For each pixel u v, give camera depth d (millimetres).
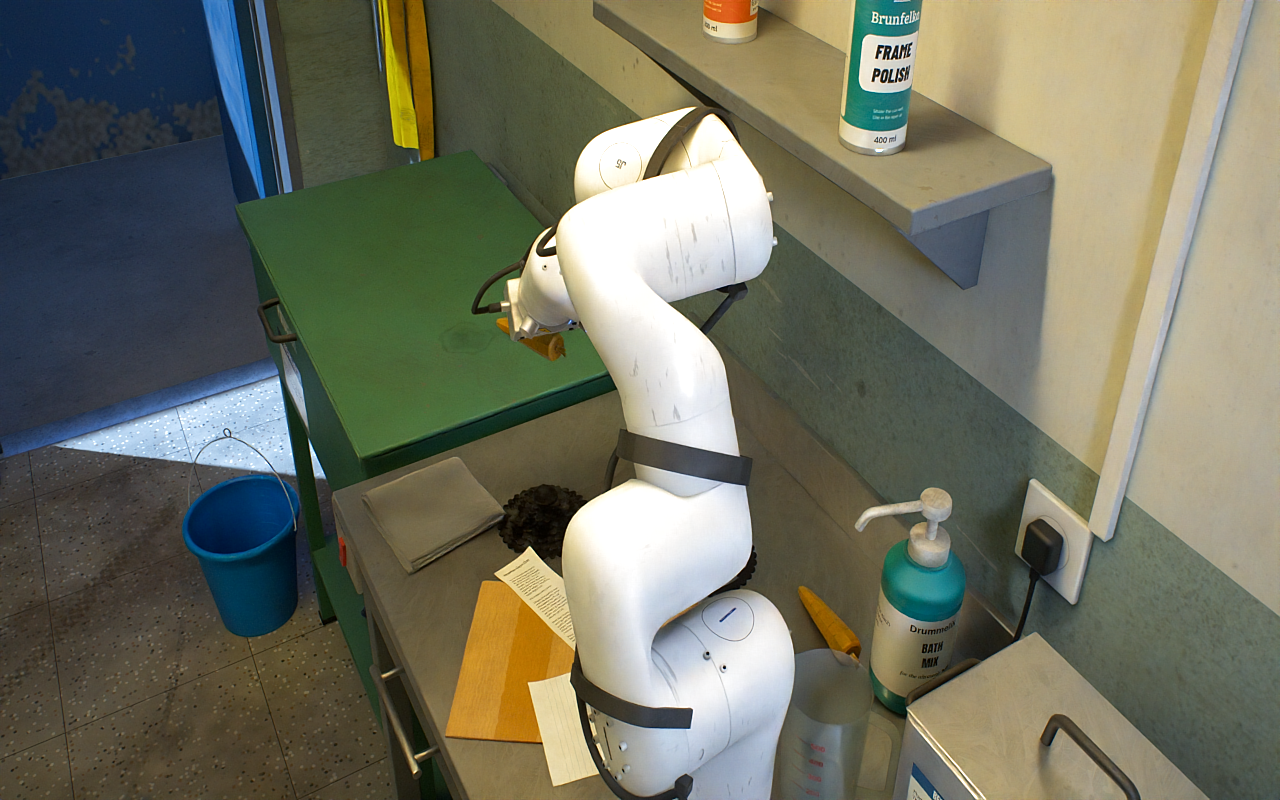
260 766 2275
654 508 803
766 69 1207
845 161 1024
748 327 1585
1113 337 1013
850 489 1422
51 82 4318
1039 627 1186
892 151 1036
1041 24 1007
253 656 2502
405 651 1287
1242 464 923
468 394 1651
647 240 830
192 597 2640
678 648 839
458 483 1500
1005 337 1135
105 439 3104
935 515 1122
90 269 3837
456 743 1188
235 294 3723
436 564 1399
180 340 3501
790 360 1506
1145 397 987
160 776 2252
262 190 3225
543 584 1367
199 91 4620
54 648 2511
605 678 807
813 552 1426
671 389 799
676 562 798
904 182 991
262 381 3334
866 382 1364
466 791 1142
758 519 1474
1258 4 825
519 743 1189
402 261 1960
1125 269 984
